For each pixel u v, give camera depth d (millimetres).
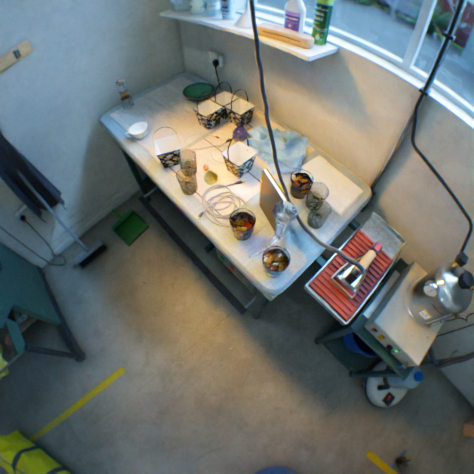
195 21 972
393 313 956
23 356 1557
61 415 1374
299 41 754
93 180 1799
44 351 1165
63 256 1962
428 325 890
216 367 1584
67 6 811
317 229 1002
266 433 1372
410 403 1372
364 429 1330
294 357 1598
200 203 1067
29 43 808
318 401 1453
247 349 1634
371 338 1021
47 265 1925
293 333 1672
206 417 1430
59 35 908
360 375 1364
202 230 1033
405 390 1290
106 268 1910
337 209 1037
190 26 1286
